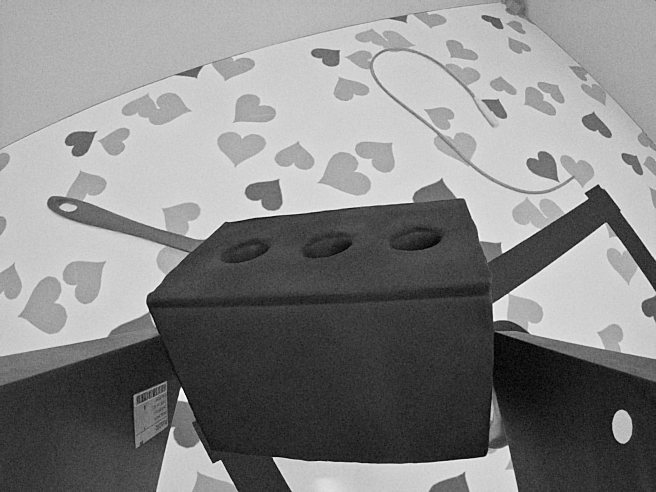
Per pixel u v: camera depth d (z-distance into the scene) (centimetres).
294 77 49.0
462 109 49.9
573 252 42.1
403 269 9.0
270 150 43.4
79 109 43.2
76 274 34.8
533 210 44.0
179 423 30.5
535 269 40.5
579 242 42.8
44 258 35.0
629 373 5.5
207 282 9.9
